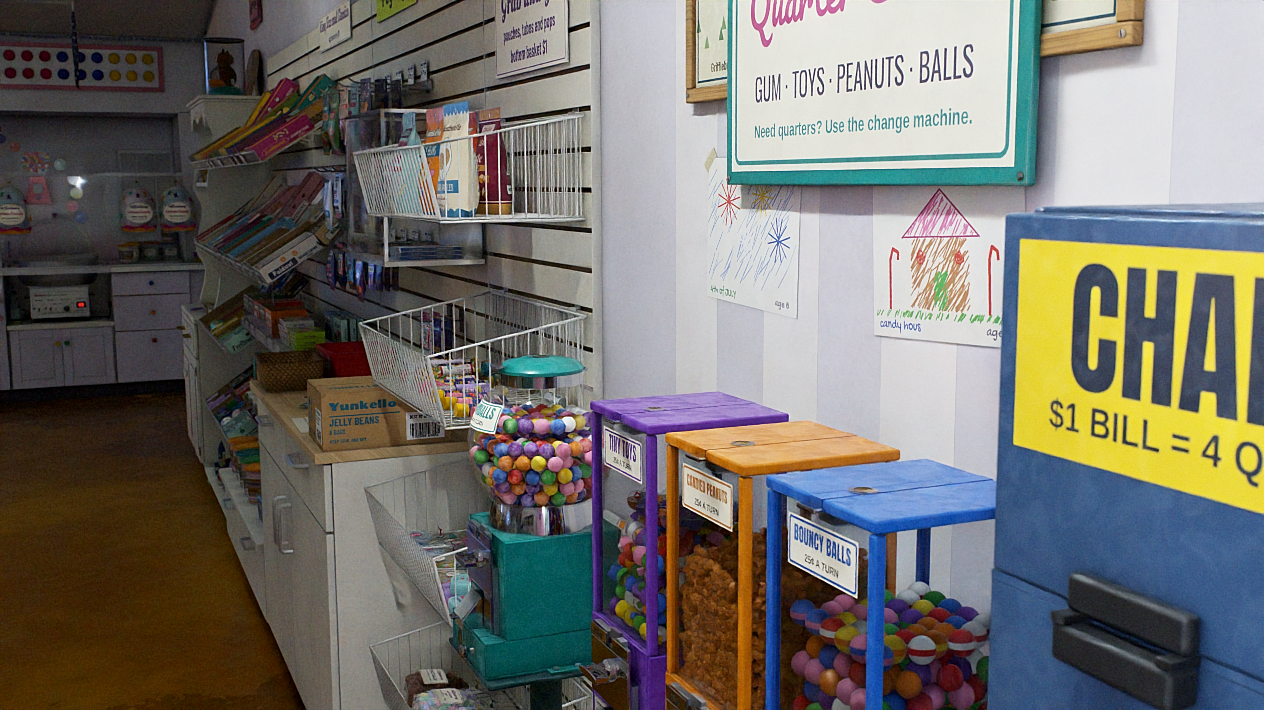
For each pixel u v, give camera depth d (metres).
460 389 2.671
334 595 3.009
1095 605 0.743
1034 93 1.285
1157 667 0.689
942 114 1.413
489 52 2.950
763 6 1.762
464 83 3.151
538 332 2.783
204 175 6.718
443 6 3.291
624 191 2.317
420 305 3.693
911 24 1.456
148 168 9.869
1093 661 0.733
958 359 1.456
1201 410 0.679
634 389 2.327
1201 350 0.677
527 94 2.721
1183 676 0.685
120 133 9.764
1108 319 0.737
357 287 3.600
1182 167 1.146
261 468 4.062
